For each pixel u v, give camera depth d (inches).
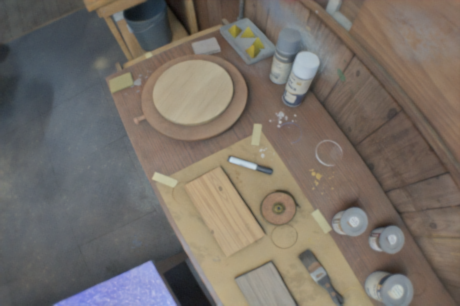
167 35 63.72
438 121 16.30
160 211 59.91
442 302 23.22
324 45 25.31
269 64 33.69
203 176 27.70
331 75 27.23
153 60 33.99
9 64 76.62
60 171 62.97
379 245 23.61
